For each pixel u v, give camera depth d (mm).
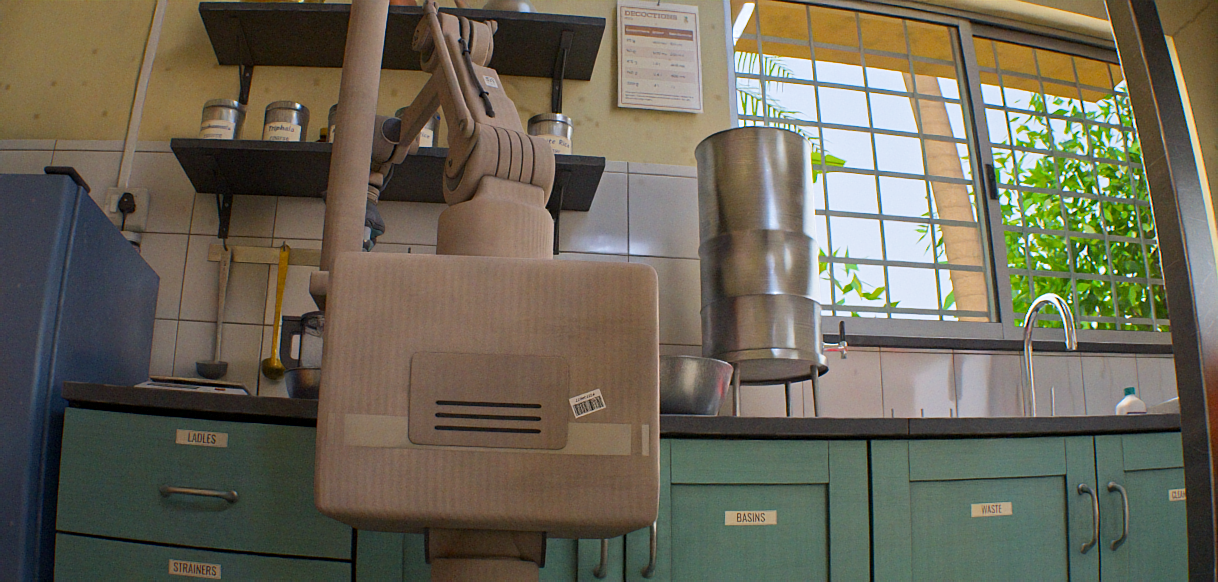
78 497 1371
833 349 2011
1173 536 1598
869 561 1528
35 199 1457
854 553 1510
